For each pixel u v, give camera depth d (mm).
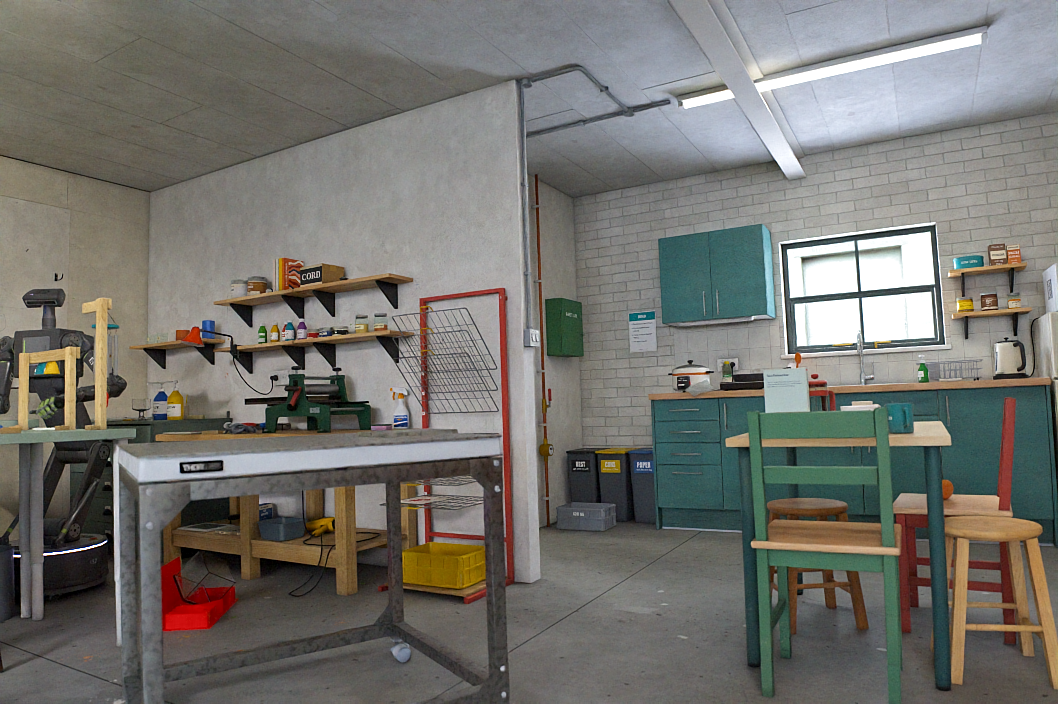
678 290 4943
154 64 3232
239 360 4361
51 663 2374
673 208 5304
